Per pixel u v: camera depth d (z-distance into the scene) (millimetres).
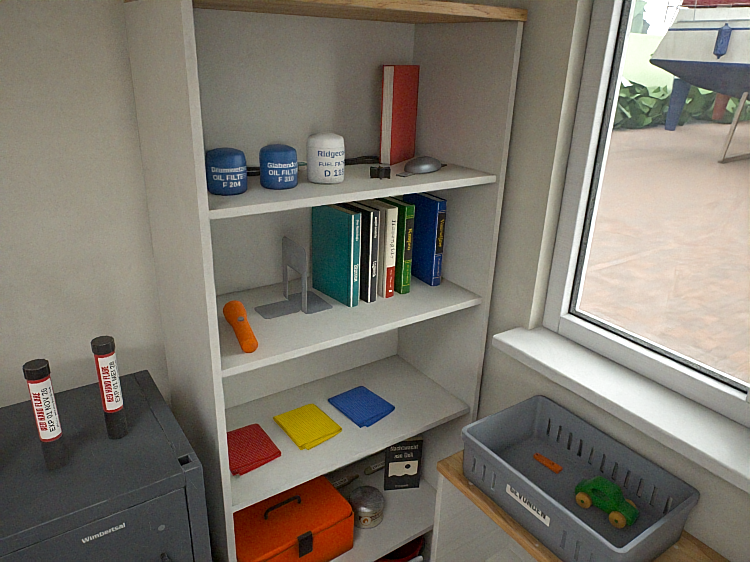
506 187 1379
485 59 1309
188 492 946
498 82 1290
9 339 1189
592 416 1292
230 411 1534
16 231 1132
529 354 1290
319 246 1418
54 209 1158
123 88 1158
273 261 1479
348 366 1753
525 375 1444
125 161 1205
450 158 1470
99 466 932
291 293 1446
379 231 1394
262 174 1128
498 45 1270
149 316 1347
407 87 1408
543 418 1374
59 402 1093
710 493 1092
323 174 1176
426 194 1514
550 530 1072
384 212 1362
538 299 1388
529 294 1382
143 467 933
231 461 1333
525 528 1131
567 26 1161
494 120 1321
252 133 1334
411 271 1592
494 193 1364
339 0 960
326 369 1706
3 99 1051
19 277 1162
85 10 1078
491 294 1492
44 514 834
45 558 839
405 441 1741
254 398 1588
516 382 1476
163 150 1062
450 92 1425
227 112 1284
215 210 979
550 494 1221
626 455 1197
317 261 1440
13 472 912
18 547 809
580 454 1342
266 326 1270
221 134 1293
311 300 1406
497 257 1449
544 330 1406
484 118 1346
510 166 1356
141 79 1099
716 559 1082
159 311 1357
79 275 1227
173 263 1161
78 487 887
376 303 1406
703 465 988
